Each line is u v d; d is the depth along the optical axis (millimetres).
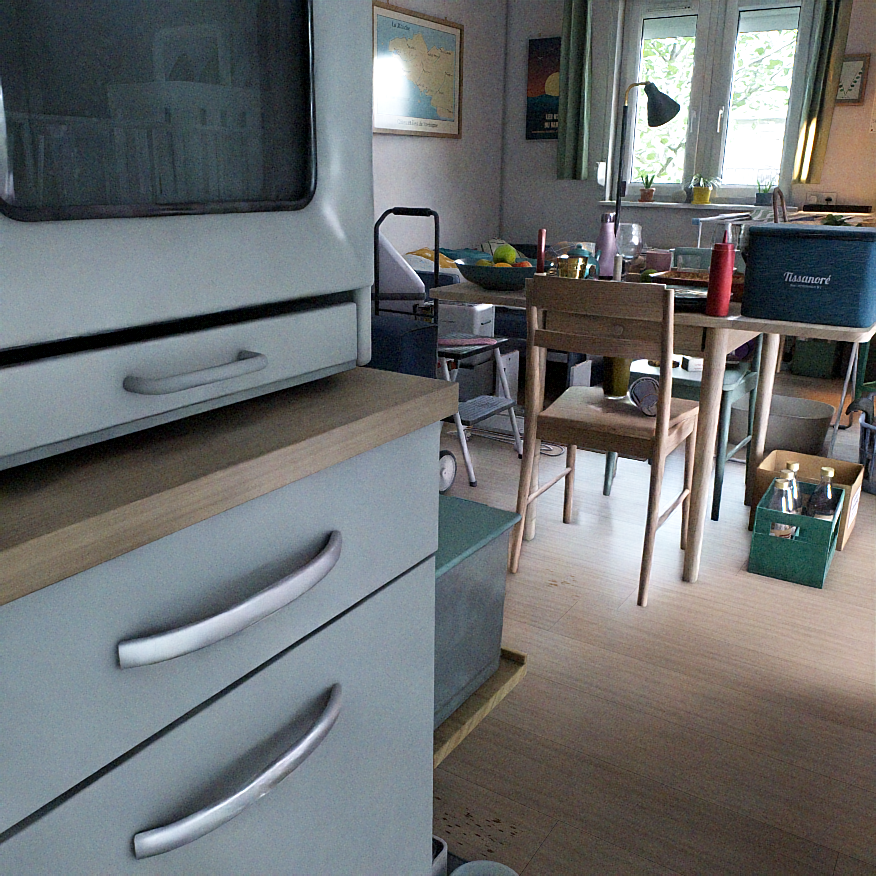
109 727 507
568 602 2247
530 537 2620
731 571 2436
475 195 5873
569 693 1853
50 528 436
